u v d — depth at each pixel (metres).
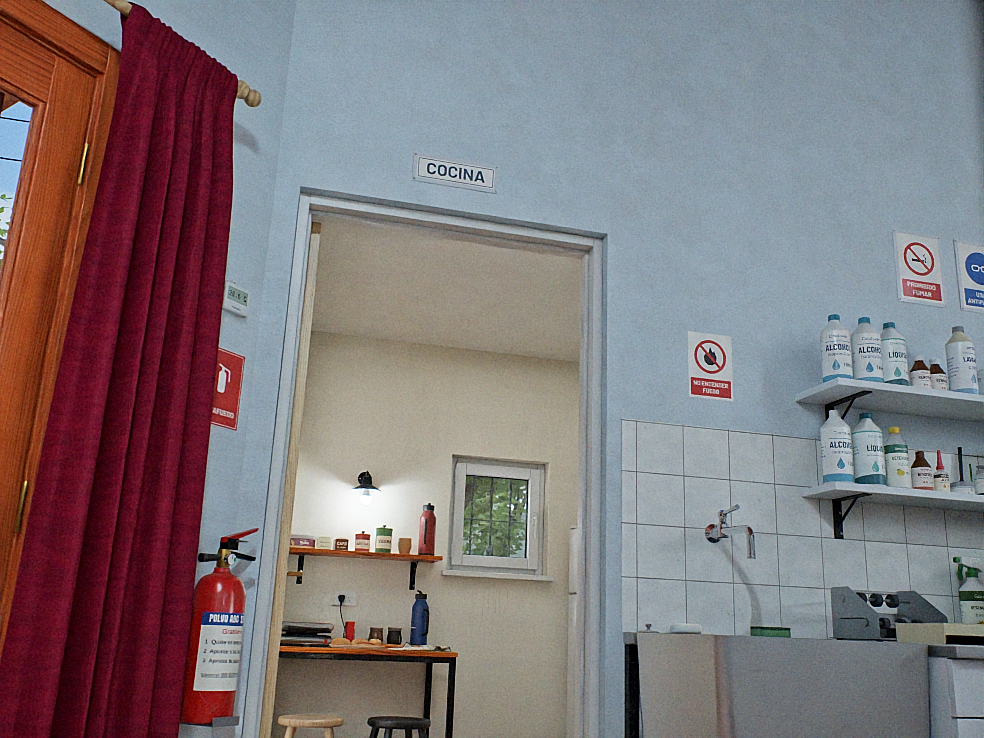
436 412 5.432
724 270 2.935
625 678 2.493
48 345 1.944
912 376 2.872
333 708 4.864
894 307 3.076
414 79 2.816
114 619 1.853
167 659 1.976
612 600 2.556
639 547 2.609
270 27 2.663
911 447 2.950
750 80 3.163
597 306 2.822
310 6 2.786
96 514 1.887
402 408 5.384
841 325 2.829
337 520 5.120
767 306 2.943
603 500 2.648
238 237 2.461
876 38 3.371
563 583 5.368
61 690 1.808
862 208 3.149
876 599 2.620
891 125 3.281
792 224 3.053
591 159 2.910
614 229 2.866
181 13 2.367
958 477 2.958
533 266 4.299
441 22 2.894
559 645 5.268
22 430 1.873
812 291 3.004
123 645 1.923
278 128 2.647
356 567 5.082
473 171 2.784
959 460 2.961
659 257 2.883
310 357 5.317
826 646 2.098
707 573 2.643
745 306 2.921
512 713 5.101
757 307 2.932
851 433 2.903
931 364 2.919
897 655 2.140
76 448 1.843
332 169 2.667
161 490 1.984
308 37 2.757
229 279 2.416
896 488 2.685
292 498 2.548
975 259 3.219
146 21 2.105
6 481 1.832
